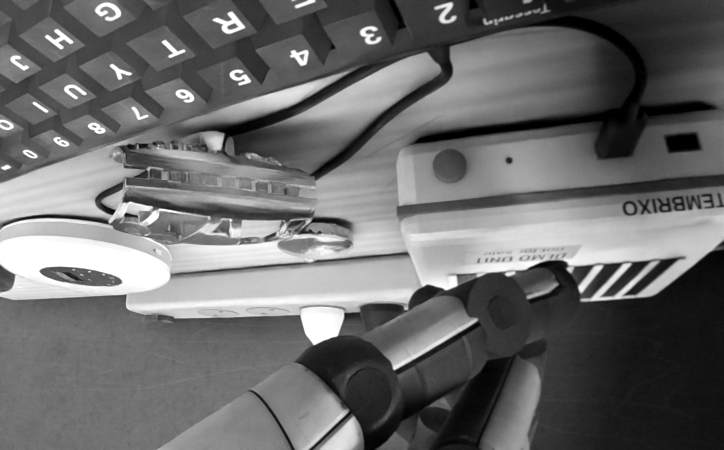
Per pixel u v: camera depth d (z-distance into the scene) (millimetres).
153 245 377
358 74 168
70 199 329
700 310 249
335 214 303
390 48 126
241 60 133
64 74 151
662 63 123
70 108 168
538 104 165
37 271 413
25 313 735
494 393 125
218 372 510
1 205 354
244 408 118
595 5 91
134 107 162
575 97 155
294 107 197
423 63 160
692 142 131
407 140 210
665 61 122
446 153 186
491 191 175
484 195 176
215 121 219
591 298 232
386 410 113
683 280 263
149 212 201
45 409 654
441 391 120
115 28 129
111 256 355
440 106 181
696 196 125
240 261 424
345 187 265
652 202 136
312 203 219
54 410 643
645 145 141
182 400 527
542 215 161
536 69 148
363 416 112
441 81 151
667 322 266
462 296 128
